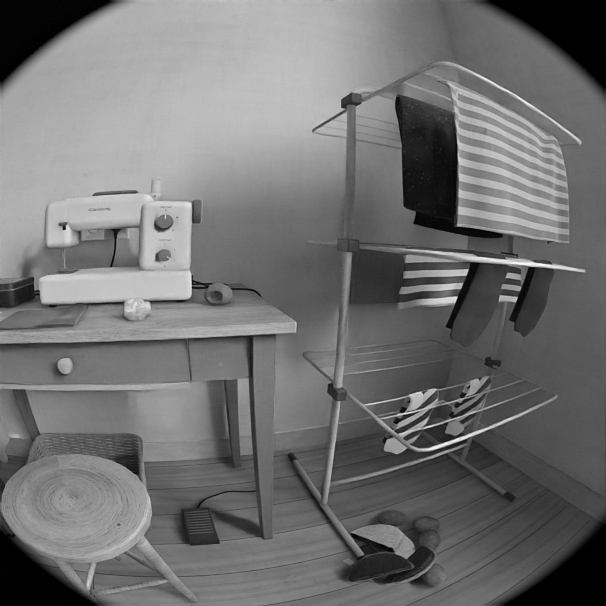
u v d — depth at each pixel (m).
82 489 0.451
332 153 1.139
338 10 0.965
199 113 0.957
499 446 1.217
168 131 0.942
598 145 0.697
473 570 0.615
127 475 0.525
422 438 1.427
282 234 1.155
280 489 1.090
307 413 1.356
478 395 0.933
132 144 0.914
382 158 1.205
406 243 1.322
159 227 0.753
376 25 1.035
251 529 0.871
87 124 0.835
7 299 0.650
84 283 0.698
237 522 0.898
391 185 1.243
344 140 1.141
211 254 1.094
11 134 0.724
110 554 0.324
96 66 0.765
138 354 0.611
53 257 0.913
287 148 1.085
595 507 0.662
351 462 1.266
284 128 1.063
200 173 1.017
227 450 1.267
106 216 0.710
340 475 1.181
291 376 1.292
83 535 0.339
